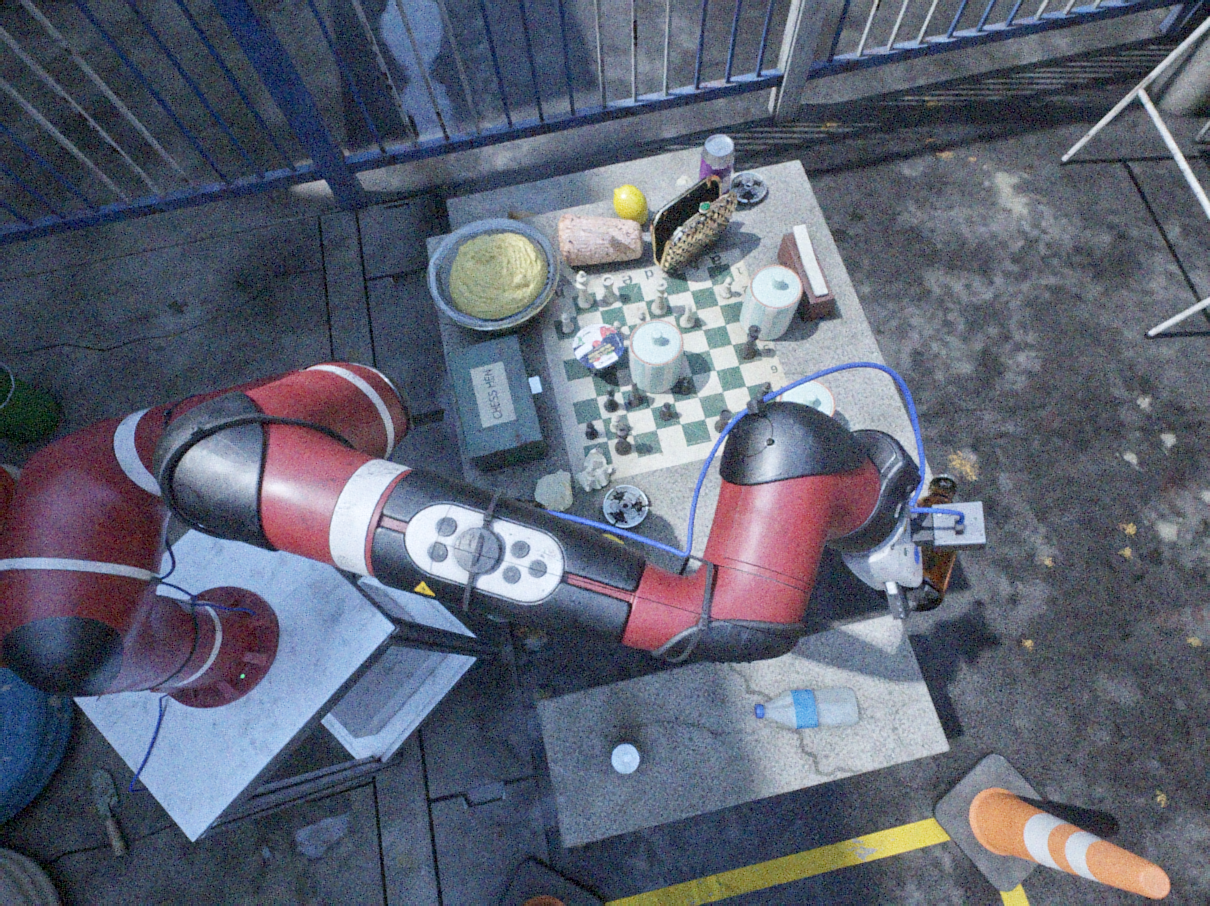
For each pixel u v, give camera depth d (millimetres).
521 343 1024
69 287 1977
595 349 947
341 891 1423
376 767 1344
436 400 1810
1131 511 1642
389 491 355
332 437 402
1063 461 1691
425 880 1424
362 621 902
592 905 1379
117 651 600
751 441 367
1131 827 1413
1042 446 1707
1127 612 1562
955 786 1433
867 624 1150
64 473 567
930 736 1087
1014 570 1603
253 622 882
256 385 527
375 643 891
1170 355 1781
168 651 718
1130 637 1543
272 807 985
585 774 1085
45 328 1931
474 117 1855
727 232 1081
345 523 348
